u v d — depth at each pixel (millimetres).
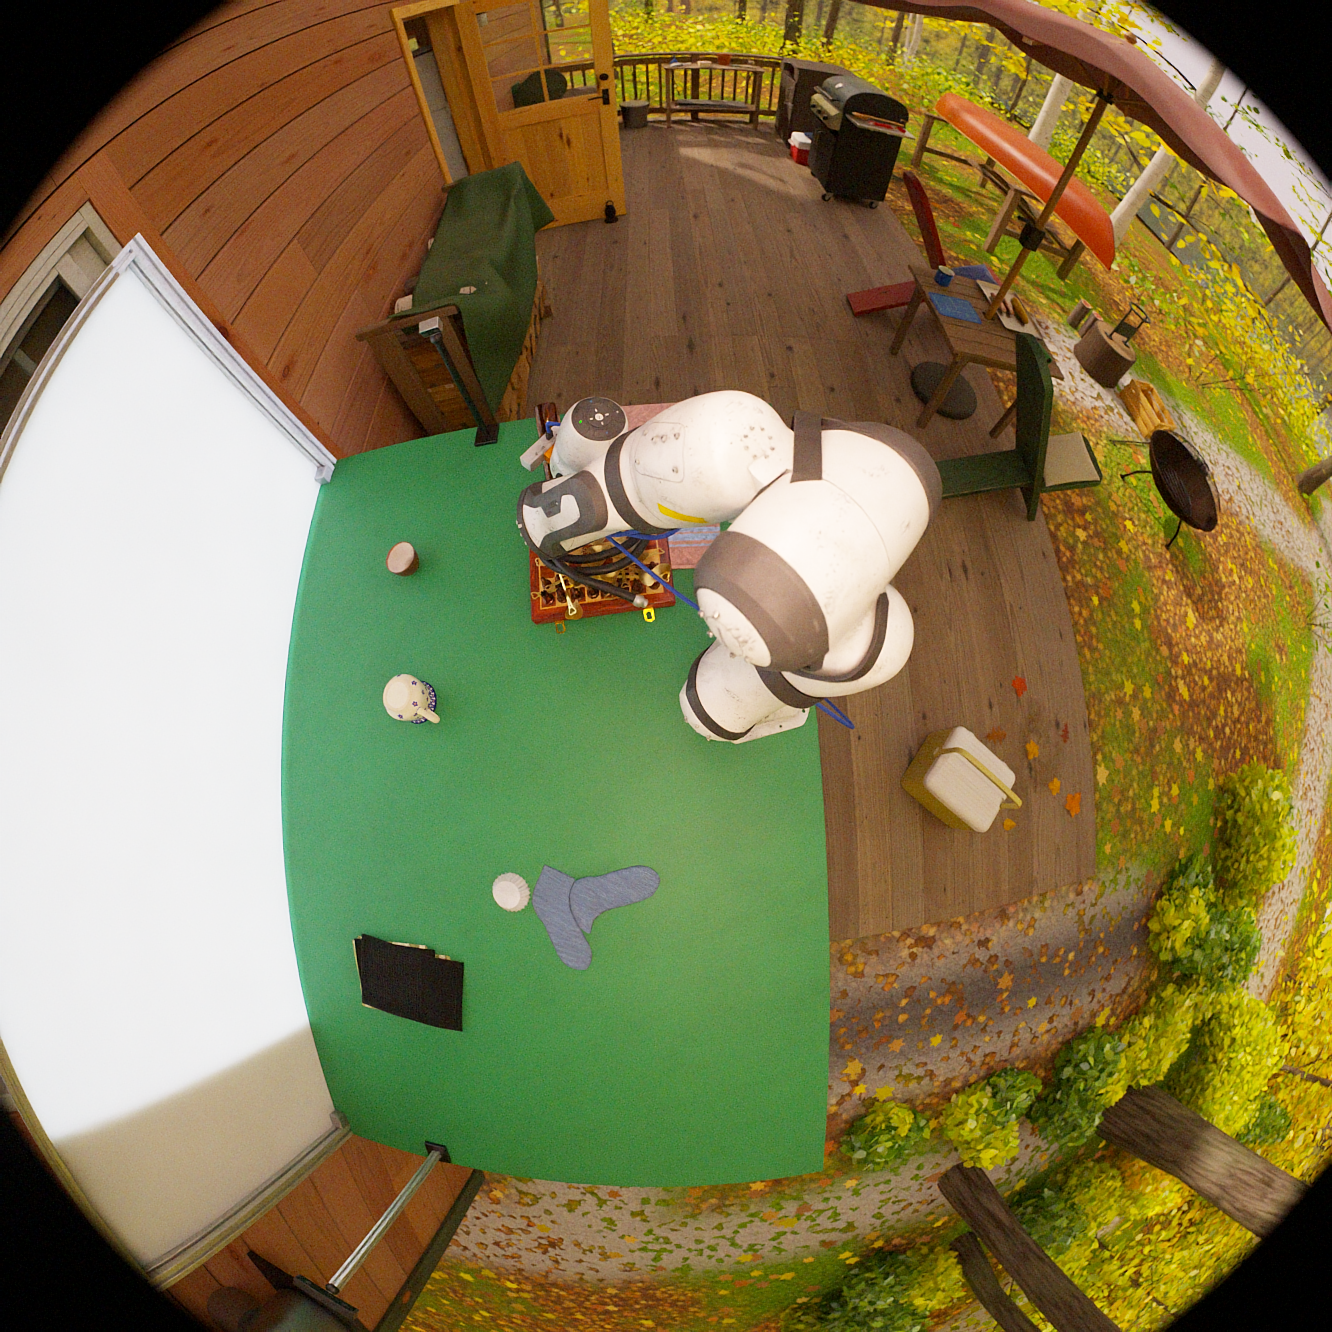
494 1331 991
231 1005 588
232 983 617
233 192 440
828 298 2401
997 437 2176
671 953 887
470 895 906
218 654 760
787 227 2592
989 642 1959
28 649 259
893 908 1736
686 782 958
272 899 830
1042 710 1895
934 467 319
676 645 1013
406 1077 801
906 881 1758
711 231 2560
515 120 1642
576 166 2130
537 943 888
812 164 2635
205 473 670
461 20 758
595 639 1016
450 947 881
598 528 473
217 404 658
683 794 953
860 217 2674
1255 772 1488
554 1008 858
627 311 2354
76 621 371
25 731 246
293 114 435
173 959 479
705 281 2419
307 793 941
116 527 447
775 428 331
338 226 927
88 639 402
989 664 1938
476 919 896
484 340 1392
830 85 1813
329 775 951
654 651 1011
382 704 986
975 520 2084
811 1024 851
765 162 2890
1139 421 2267
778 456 329
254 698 877
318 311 996
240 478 787
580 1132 788
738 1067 831
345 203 905
